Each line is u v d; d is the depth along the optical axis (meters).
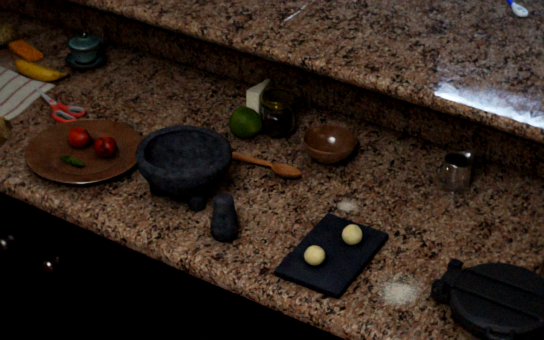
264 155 2.378
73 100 2.584
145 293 2.269
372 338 1.886
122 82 2.662
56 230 2.302
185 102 2.577
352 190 2.264
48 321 2.541
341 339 1.964
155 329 2.310
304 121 2.505
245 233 2.132
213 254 2.073
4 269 2.527
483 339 1.866
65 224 2.274
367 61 2.158
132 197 2.235
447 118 2.375
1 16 2.998
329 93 2.528
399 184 2.284
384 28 2.291
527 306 1.869
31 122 2.494
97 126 2.446
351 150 2.307
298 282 1.992
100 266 2.295
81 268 2.358
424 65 2.147
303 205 2.216
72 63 2.725
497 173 2.323
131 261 2.204
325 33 2.266
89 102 2.576
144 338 2.349
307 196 2.244
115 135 2.420
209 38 2.284
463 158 2.279
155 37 2.758
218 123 2.494
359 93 2.479
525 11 2.349
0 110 2.541
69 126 2.442
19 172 2.312
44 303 2.513
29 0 2.963
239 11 2.357
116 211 2.192
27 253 2.453
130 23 2.785
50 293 2.476
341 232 2.114
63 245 2.336
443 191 2.263
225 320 2.145
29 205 2.316
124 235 2.140
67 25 2.923
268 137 2.443
